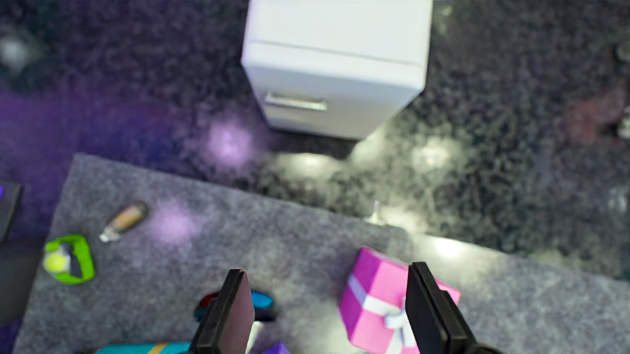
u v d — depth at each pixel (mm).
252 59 671
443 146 1330
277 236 532
